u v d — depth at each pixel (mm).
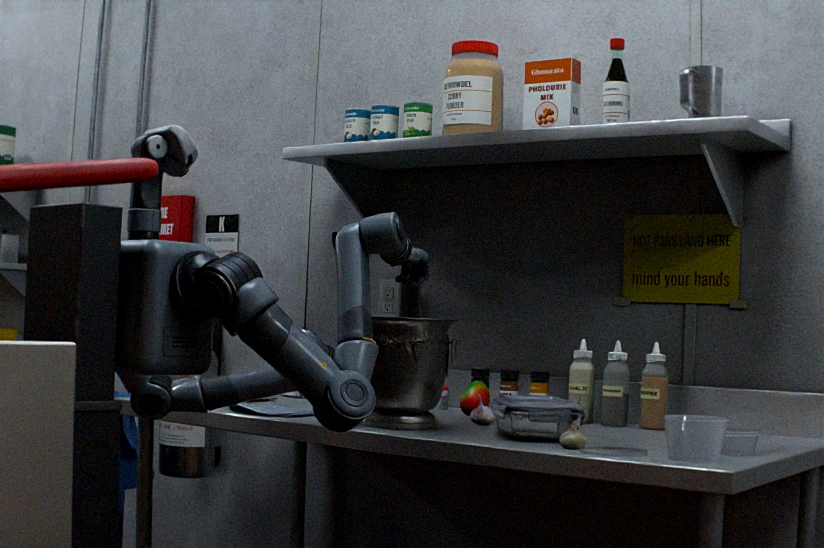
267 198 3456
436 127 3089
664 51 2692
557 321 2834
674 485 1880
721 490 1829
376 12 3239
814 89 2462
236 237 3523
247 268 1979
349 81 3285
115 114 3938
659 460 1955
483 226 2981
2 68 4423
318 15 3371
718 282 2579
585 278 2793
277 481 3372
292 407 2770
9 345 458
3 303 4310
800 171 2476
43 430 472
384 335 2345
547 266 2860
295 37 3427
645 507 2660
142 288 1971
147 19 3824
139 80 3818
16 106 4337
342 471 3223
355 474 3194
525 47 2931
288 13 3451
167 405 2367
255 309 1944
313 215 3339
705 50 2628
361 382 1982
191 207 3638
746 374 2530
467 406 2686
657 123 2388
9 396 458
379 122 2954
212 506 3536
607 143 2539
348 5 3305
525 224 2905
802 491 2352
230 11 3610
